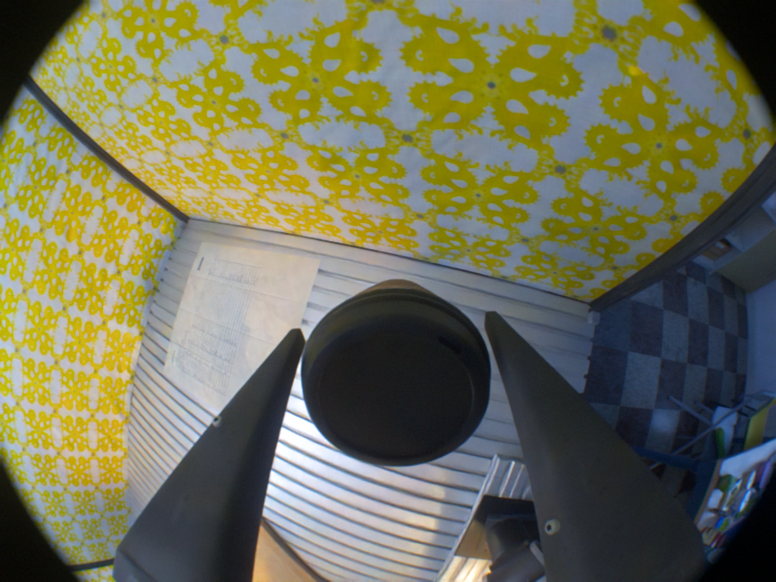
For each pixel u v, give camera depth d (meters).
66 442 0.263
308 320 0.506
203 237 0.625
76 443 0.299
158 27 0.096
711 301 1.019
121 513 0.378
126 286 0.508
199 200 0.512
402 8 0.106
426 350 0.078
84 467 0.300
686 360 0.995
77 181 0.285
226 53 0.149
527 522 0.292
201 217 0.629
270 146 0.287
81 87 0.124
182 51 0.136
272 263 0.555
